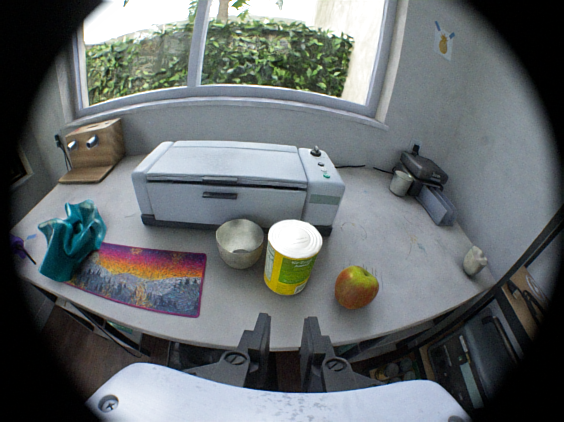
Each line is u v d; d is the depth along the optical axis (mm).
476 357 252
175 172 320
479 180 582
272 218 388
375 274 381
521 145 330
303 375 77
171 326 239
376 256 422
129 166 572
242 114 648
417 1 327
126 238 343
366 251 431
